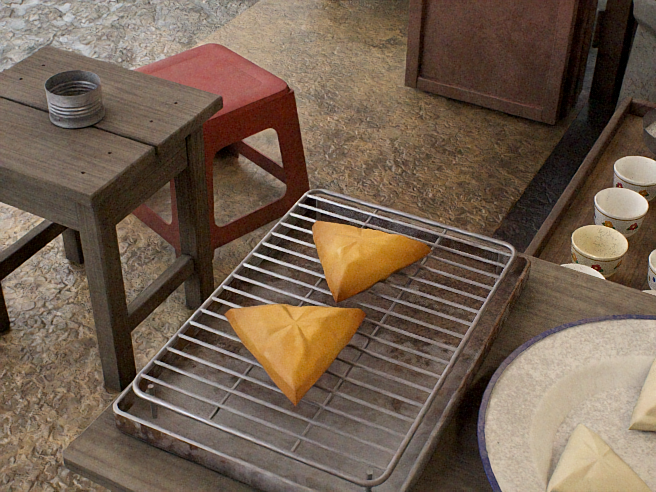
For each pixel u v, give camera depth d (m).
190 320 0.687
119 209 1.391
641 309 0.753
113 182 1.318
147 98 1.480
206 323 0.727
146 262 1.790
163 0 2.685
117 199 1.380
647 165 1.288
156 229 1.823
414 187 1.984
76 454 0.638
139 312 1.525
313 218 0.833
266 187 1.979
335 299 0.691
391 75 2.344
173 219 1.765
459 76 2.211
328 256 0.713
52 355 1.603
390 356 0.706
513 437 0.628
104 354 1.503
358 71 2.358
